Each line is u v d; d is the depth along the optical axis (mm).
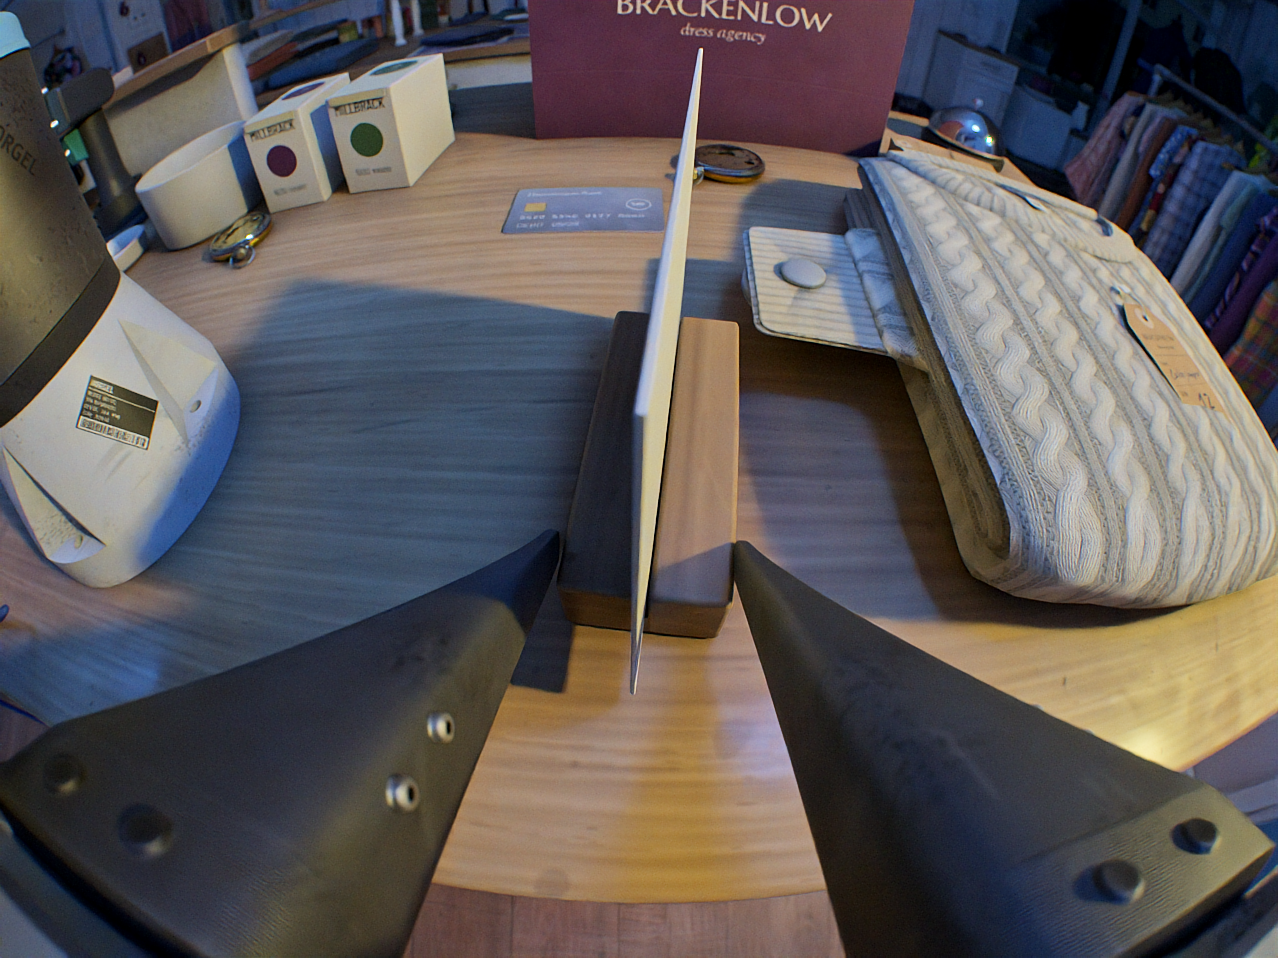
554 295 238
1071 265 196
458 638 70
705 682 145
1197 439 136
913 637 152
